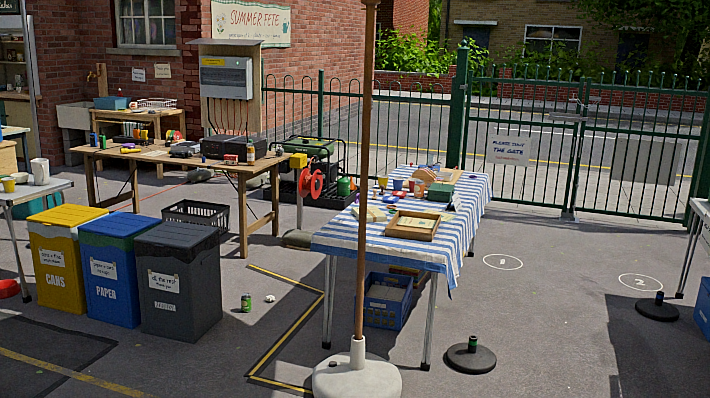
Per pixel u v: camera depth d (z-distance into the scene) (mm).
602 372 2995
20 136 5416
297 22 8952
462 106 5707
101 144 4676
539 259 4550
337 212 5600
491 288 3997
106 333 3236
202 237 3143
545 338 3336
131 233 3184
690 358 3137
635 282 4150
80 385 2746
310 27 9450
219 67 6144
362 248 2571
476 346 3049
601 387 2861
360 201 2514
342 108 11410
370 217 3159
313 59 9735
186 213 4681
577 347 3242
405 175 4256
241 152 4336
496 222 5441
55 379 2781
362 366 2734
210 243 3225
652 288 4052
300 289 3896
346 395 2597
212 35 6754
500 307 3715
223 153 4389
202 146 4449
